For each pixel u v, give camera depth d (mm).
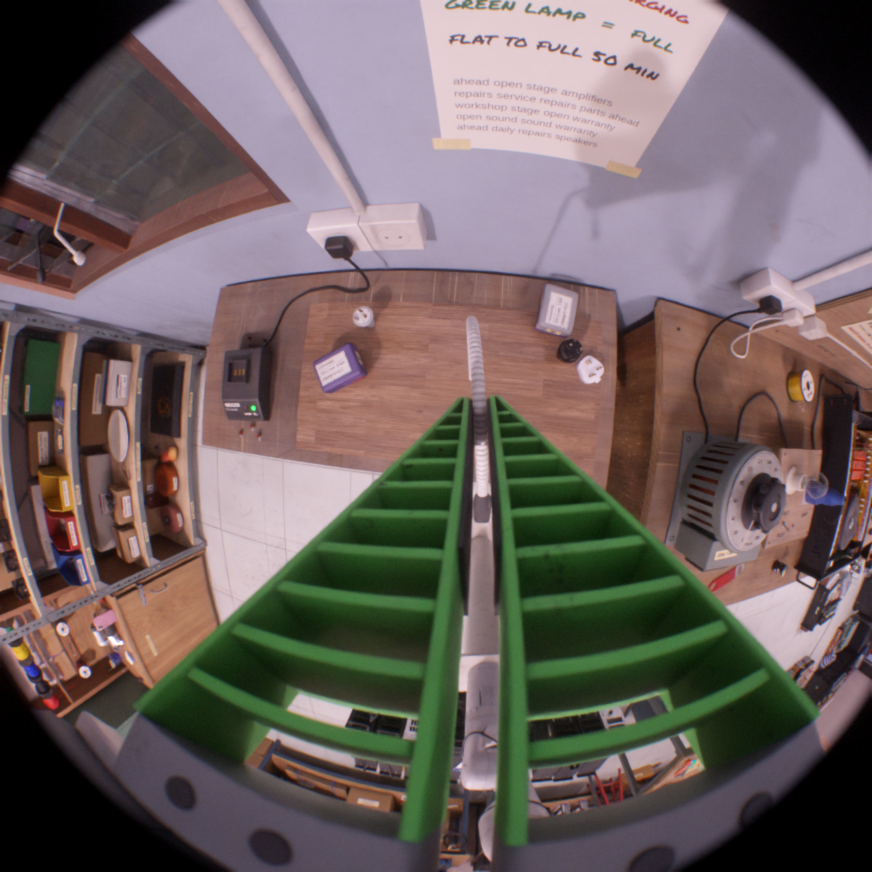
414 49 126
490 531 1419
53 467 621
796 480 418
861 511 363
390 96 186
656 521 562
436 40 116
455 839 1023
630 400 824
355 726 1020
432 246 523
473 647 658
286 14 61
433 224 446
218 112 151
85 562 654
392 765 1028
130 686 694
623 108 155
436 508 67
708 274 401
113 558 1021
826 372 485
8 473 293
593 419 587
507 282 594
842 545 380
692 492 503
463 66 146
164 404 1389
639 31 60
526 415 598
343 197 366
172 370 1396
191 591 1355
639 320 735
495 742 398
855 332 238
